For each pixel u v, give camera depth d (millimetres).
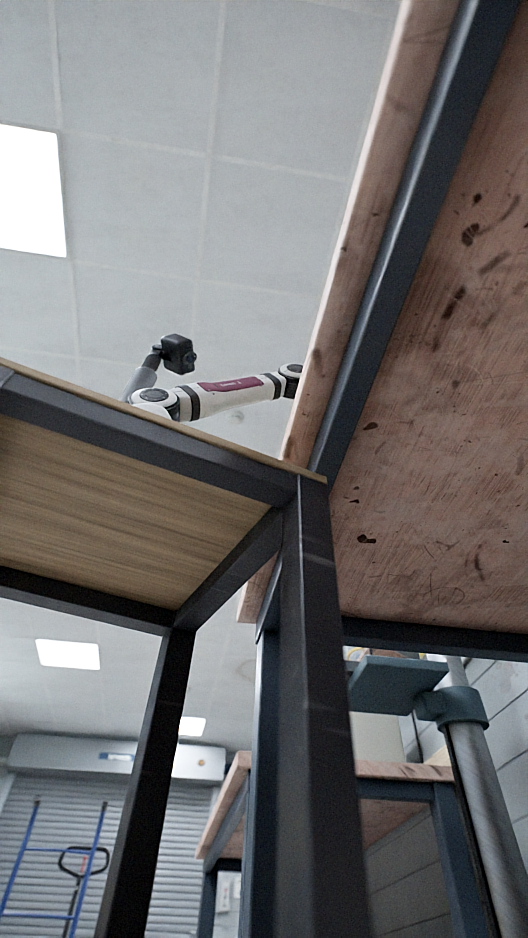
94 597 767
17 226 2463
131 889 533
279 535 631
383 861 1991
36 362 2986
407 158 473
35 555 726
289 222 2432
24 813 6315
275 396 1023
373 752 1759
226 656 5364
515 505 785
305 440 706
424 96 441
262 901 628
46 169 2293
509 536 835
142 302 2720
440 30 411
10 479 623
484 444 704
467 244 524
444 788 1527
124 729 6776
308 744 355
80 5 1922
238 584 704
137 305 2732
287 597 483
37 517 670
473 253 530
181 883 5987
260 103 2119
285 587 497
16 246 2527
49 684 5901
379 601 972
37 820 6274
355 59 2016
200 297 2697
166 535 690
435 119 407
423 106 446
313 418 680
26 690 6023
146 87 2089
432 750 1764
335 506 795
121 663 5515
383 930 1894
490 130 457
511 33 412
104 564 737
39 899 5692
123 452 543
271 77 2059
